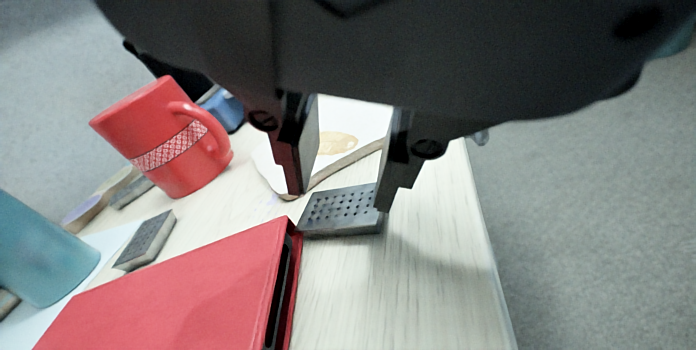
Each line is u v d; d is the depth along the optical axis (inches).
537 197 41.84
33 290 9.82
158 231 9.98
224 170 12.66
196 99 19.12
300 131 4.23
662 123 42.25
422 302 4.84
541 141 48.85
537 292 33.52
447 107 2.46
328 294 5.74
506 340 4.05
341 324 5.18
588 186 40.00
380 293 5.27
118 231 12.52
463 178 6.40
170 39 2.44
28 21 18.34
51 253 9.98
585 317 30.32
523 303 33.30
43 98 18.04
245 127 15.79
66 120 18.75
